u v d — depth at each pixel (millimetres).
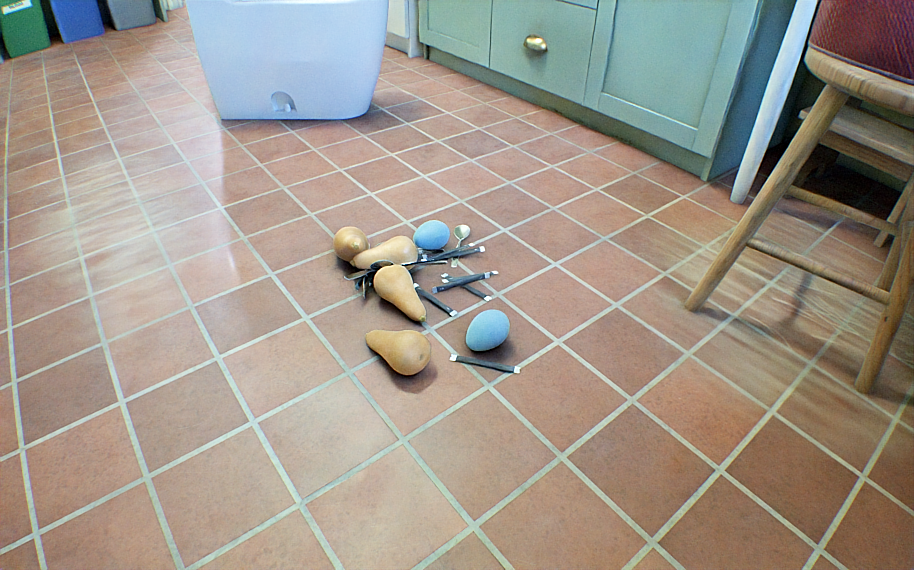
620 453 677
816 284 975
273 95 1467
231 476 630
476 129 1492
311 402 725
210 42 1323
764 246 787
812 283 977
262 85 1418
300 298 896
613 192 1226
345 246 898
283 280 932
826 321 891
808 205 1222
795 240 1095
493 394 747
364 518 597
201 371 760
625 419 720
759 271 1001
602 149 1414
